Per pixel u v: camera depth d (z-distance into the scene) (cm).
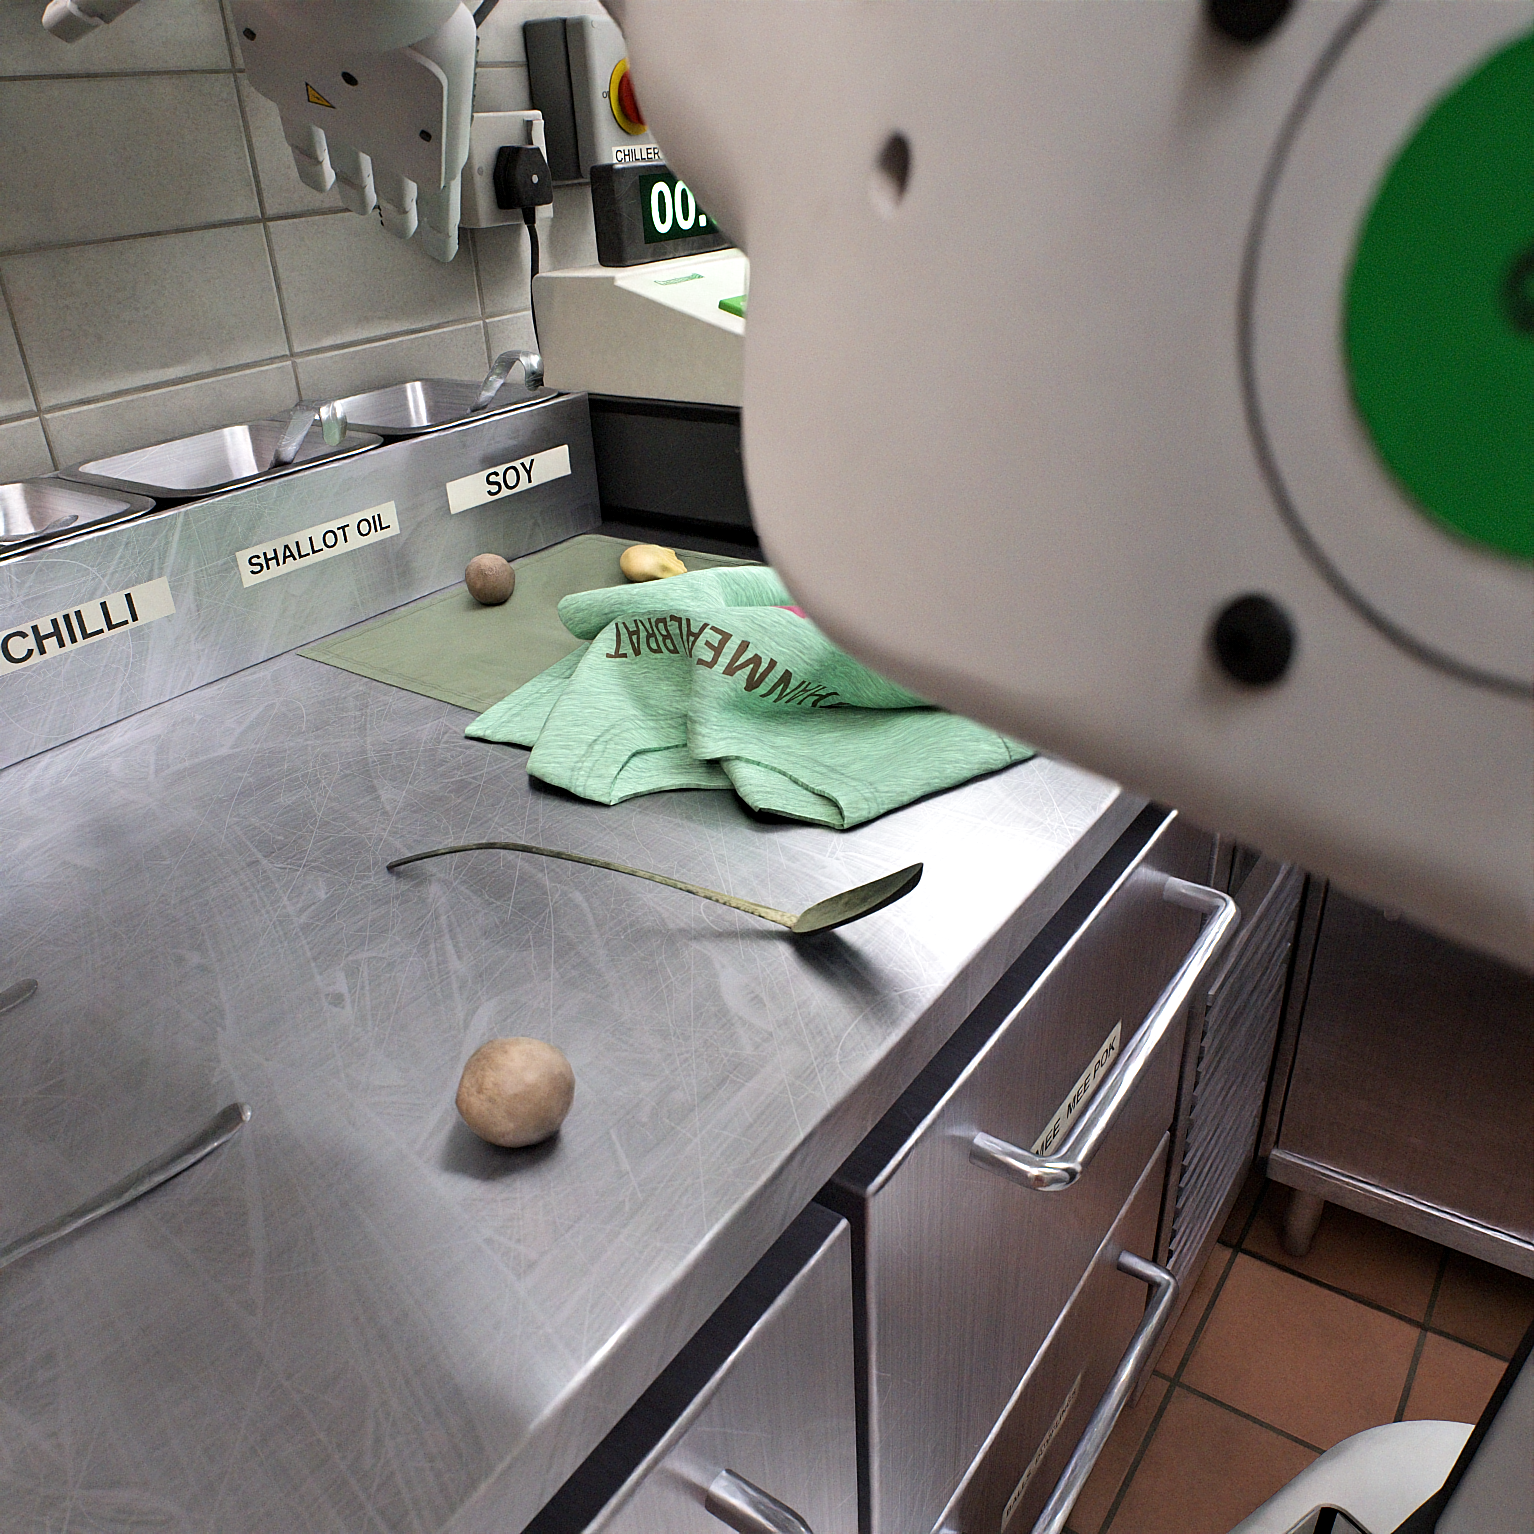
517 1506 30.0
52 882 54.1
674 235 98.6
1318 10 7.5
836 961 46.2
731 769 57.8
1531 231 6.7
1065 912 61.2
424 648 76.5
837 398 12.8
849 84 12.2
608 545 93.3
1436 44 6.9
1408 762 8.1
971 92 10.2
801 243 13.4
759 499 14.8
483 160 99.0
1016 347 10.4
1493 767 7.6
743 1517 39.6
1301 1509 73.7
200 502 70.4
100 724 68.5
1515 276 6.8
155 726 68.5
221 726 68.0
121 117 79.7
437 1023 44.2
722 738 58.6
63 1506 28.5
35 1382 31.5
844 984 45.0
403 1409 30.6
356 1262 34.8
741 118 16.7
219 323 88.9
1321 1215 140.3
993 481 11.0
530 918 49.8
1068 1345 79.0
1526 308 6.8
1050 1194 66.3
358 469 78.5
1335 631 8.4
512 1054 37.4
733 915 49.3
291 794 60.4
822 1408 46.9
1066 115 9.3
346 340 97.9
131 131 80.5
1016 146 9.8
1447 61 6.9
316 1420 30.4
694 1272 34.5
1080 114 9.2
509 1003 45.0
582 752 59.6
